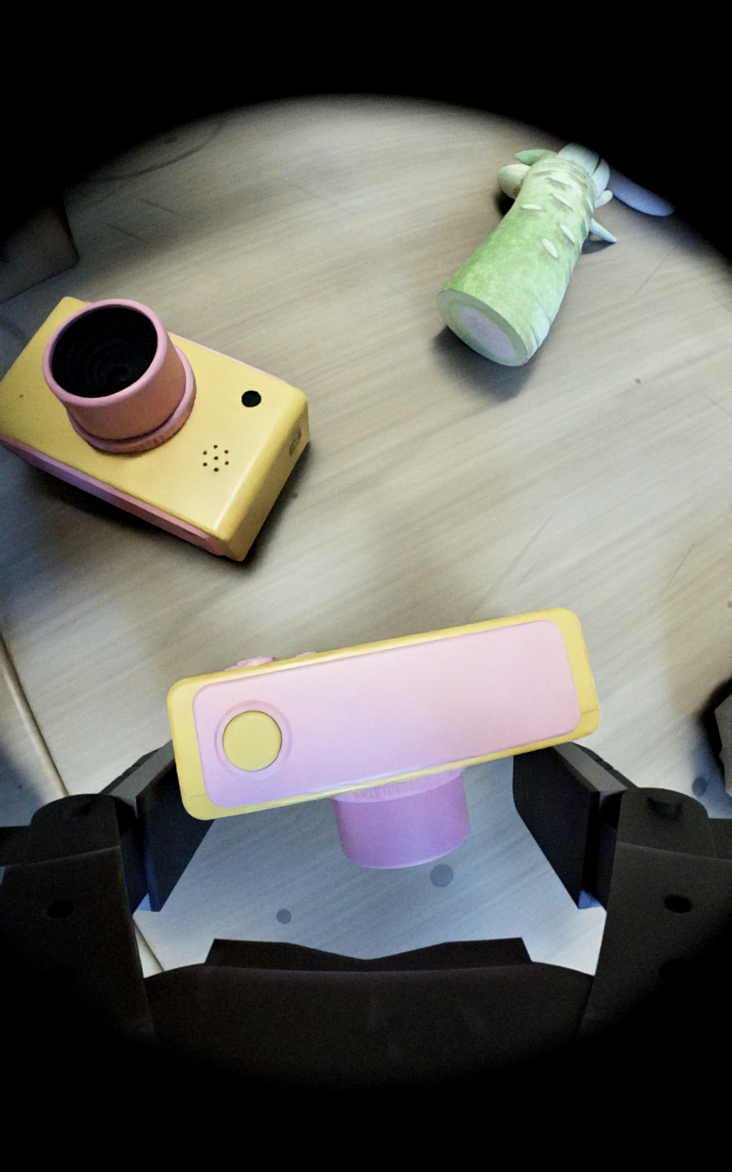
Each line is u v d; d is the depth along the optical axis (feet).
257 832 0.382
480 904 0.381
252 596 0.415
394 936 0.373
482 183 0.515
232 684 0.253
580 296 0.491
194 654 0.404
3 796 0.373
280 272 0.474
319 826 0.386
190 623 0.408
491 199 0.511
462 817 0.288
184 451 0.343
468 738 0.255
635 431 0.464
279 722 0.247
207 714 0.250
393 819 0.269
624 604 0.432
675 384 0.479
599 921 0.382
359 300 0.472
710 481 0.461
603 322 0.486
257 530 0.404
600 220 0.518
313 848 0.383
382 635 0.415
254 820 0.384
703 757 0.412
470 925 0.378
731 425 0.475
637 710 0.416
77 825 0.187
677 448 0.465
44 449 0.335
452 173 0.516
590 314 0.487
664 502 0.453
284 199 0.493
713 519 0.453
